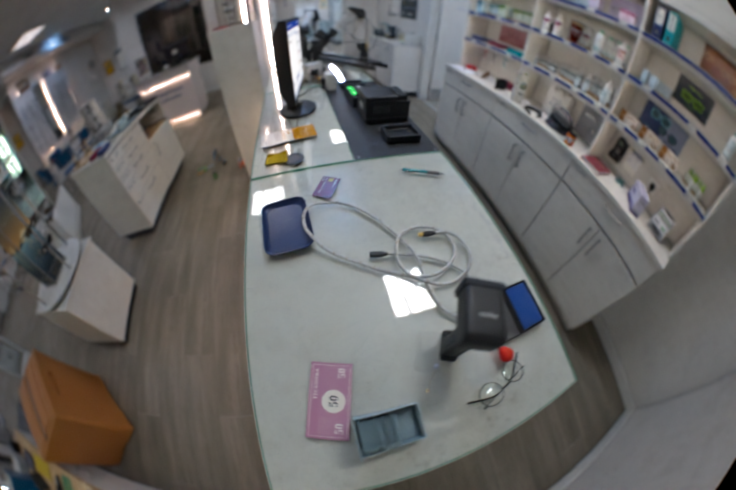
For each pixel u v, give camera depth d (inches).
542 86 52.37
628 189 33.09
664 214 22.46
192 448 31.80
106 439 21.05
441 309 17.75
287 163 28.98
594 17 22.41
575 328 48.65
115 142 44.92
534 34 40.54
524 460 30.33
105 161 41.79
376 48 131.64
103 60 120.78
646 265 24.17
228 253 64.18
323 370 15.12
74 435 13.00
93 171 41.44
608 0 16.76
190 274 59.39
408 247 21.01
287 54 25.62
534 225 56.64
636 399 26.70
